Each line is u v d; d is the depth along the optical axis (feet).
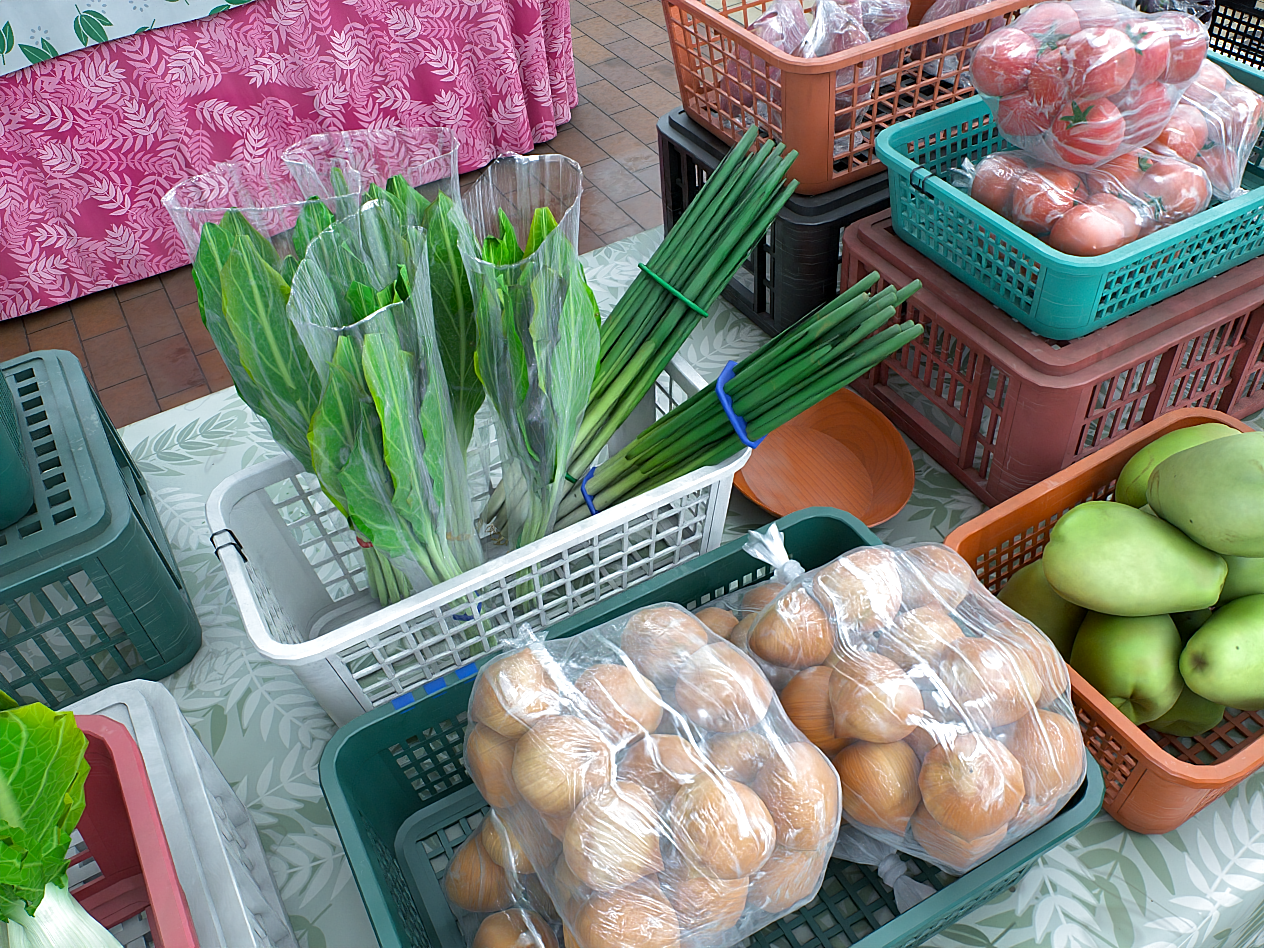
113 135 9.059
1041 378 2.873
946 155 3.364
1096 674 2.405
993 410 3.099
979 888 2.074
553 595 3.159
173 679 3.050
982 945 2.362
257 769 2.821
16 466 2.681
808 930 2.415
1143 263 2.805
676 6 3.844
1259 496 2.181
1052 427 2.943
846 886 2.468
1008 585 2.723
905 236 3.287
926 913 2.045
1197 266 3.093
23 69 8.482
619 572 2.826
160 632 2.962
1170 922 2.366
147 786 1.697
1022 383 2.903
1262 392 3.455
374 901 2.147
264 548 2.909
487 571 2.500
